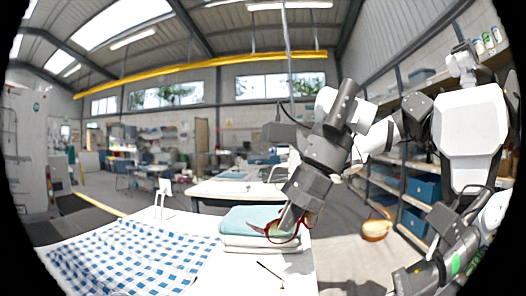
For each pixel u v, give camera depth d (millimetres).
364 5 3529
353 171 545
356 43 4624
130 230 579
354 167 512
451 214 114
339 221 2438
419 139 440
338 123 301
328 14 4715
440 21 1195
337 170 315
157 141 7032
